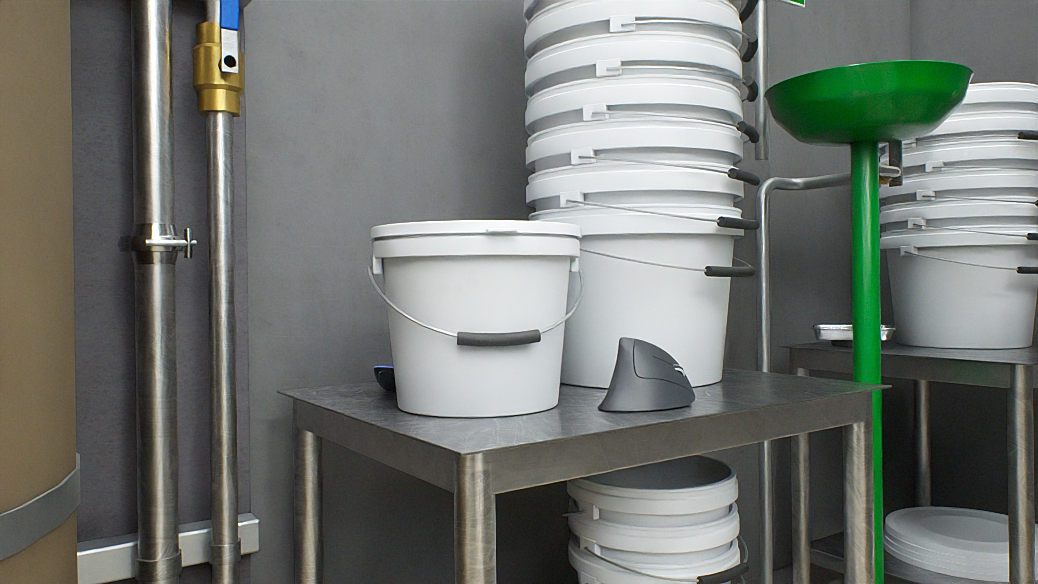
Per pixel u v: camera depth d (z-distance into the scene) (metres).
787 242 1.657
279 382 1.039
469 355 0.770
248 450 0.986
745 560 0.994
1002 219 1.422
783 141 1.652
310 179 1.065
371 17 1.117
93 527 0.887
